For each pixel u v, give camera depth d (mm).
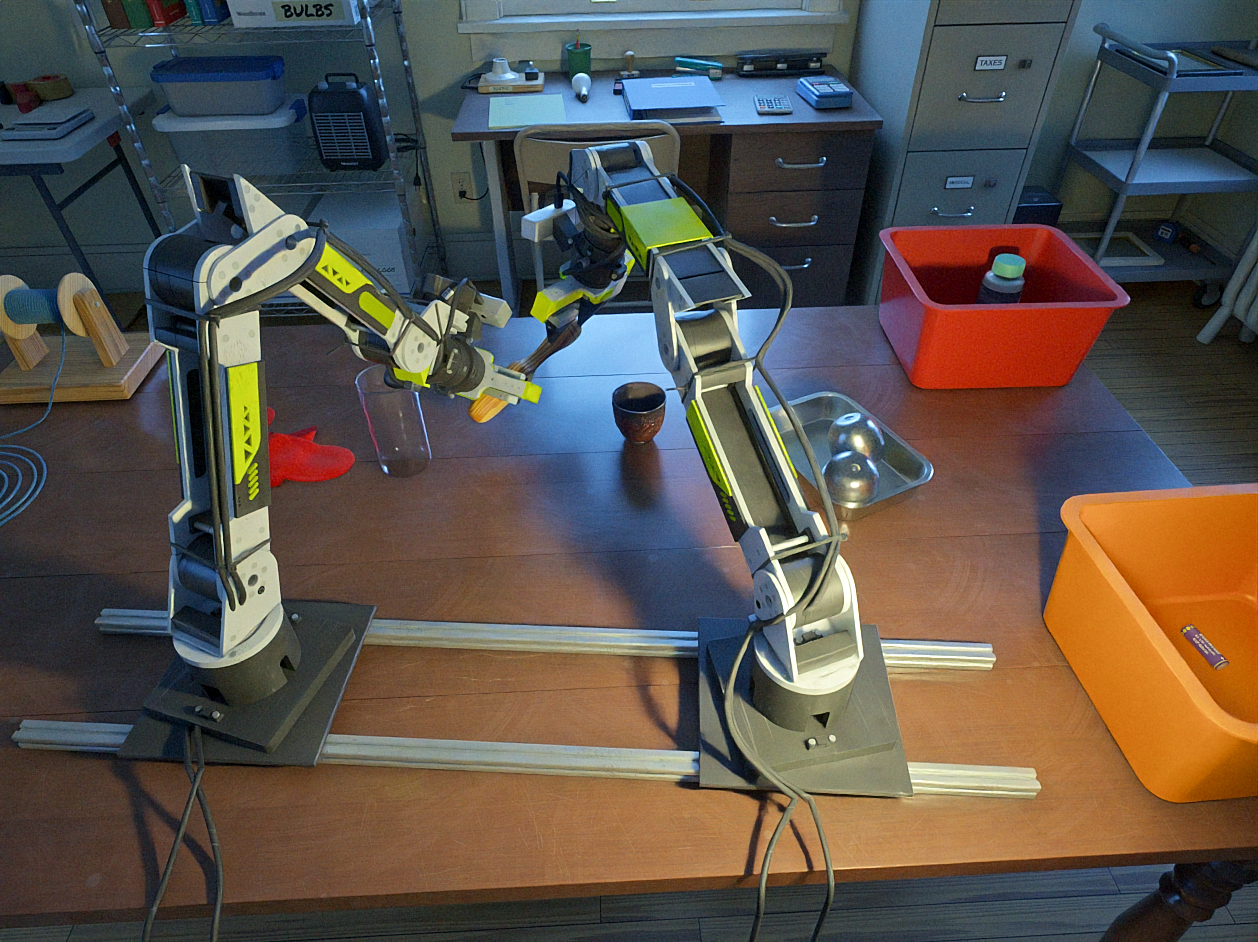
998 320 1097
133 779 732
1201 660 810
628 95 2240
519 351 1285
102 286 3052
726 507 717
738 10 2581
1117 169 2662
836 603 664
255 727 725
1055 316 1094
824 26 2579
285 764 715
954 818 694
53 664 831
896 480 1033
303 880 662
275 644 733
